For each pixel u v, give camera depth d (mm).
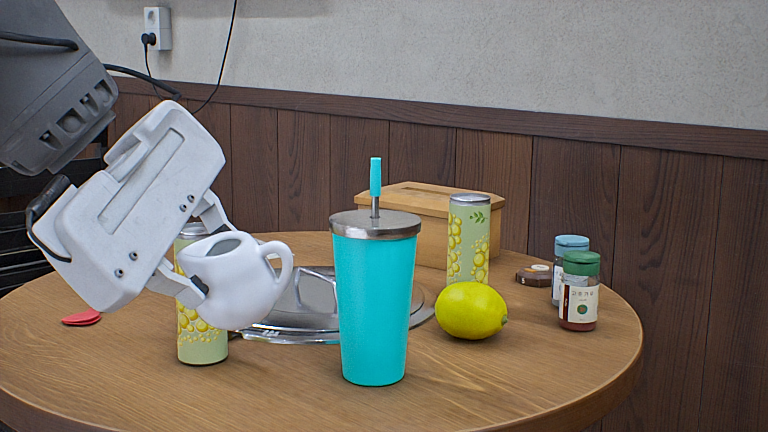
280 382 979
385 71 2070
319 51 2206
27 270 2583
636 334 1149
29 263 2642
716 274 1612
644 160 1673
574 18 1724
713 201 1596
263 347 1084
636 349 1095
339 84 2176
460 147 1959
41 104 595
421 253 1462
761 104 1512
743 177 1553
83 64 617
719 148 1568
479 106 1903
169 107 712
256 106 2401
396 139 2081
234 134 2482
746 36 1512
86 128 617
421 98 2010
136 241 621
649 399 1740
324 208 2281
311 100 2245
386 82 2073
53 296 1275
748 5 1502
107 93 635
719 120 1564
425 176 2039
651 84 1639
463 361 1048
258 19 2340
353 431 863
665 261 1675
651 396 1737
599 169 1739
